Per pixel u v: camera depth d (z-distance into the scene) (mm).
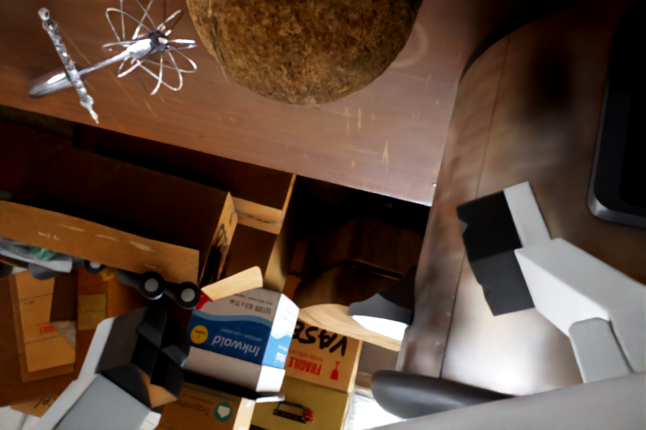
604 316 84
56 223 1208
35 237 1259
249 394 1650
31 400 2645
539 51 257
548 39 255
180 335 142
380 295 296
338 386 2650
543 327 207
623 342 78
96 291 1653
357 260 1720
